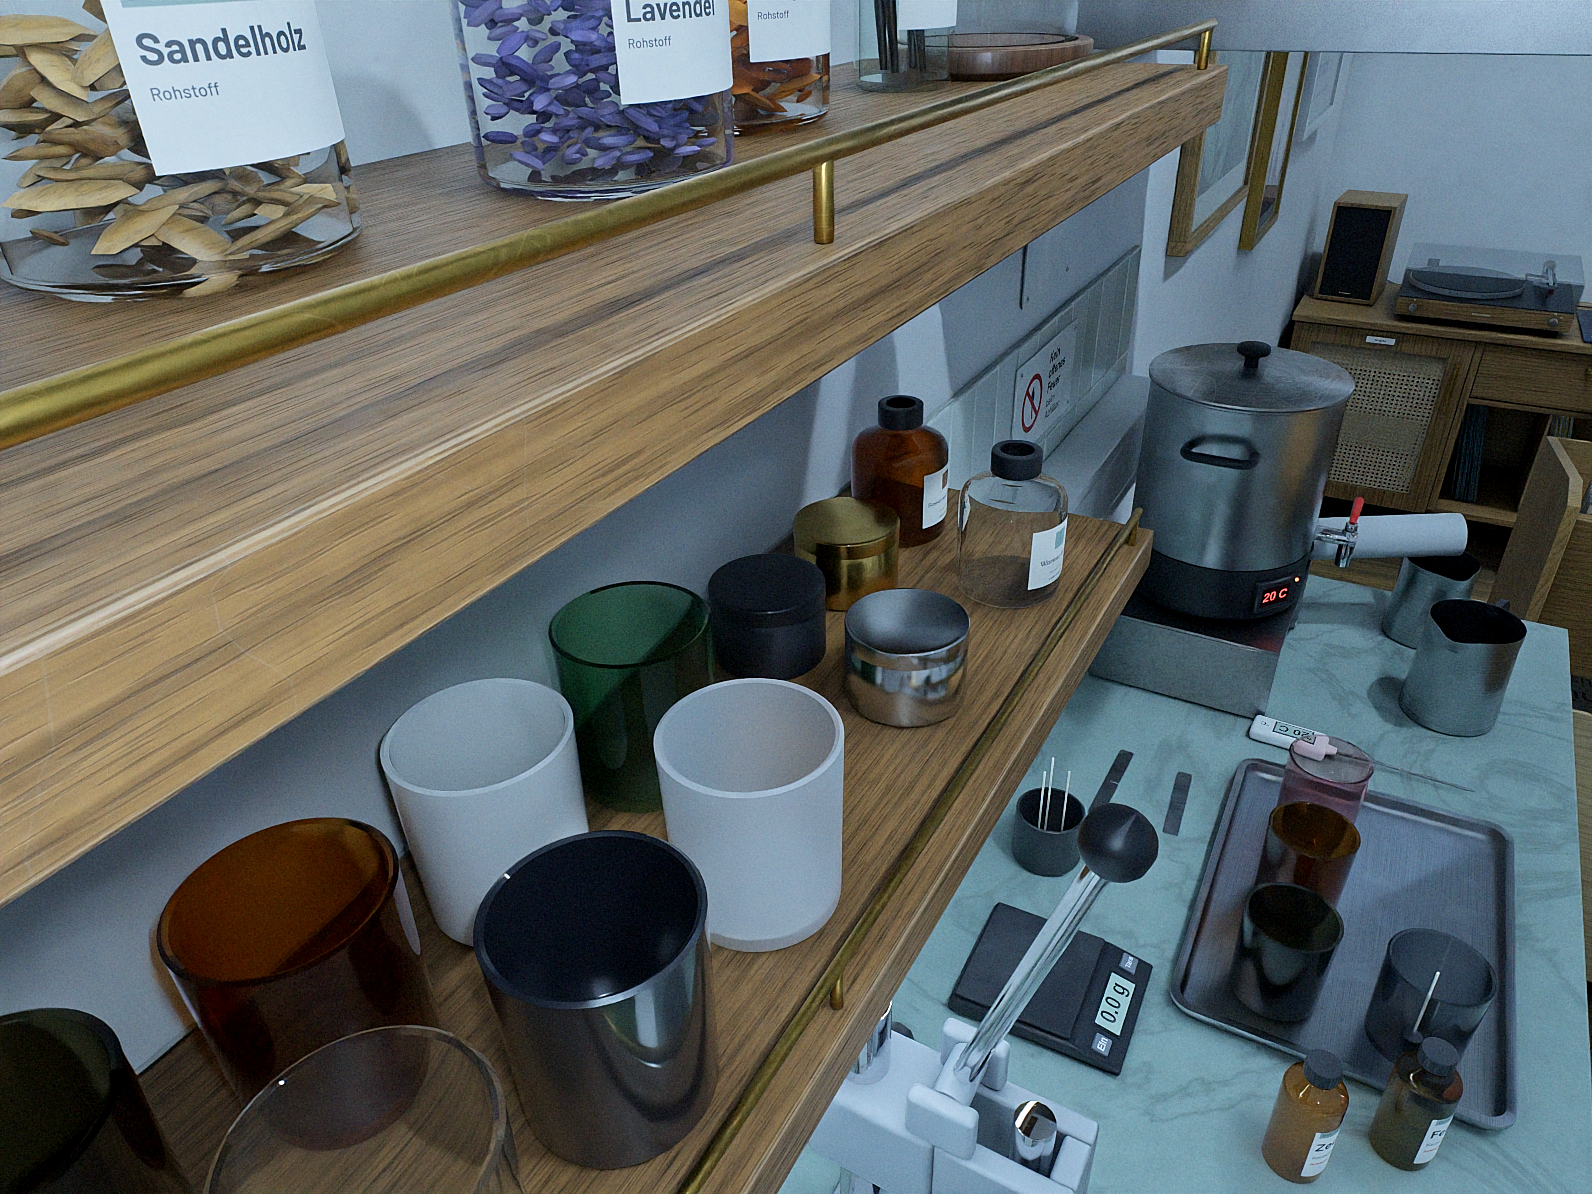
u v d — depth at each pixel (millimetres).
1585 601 1707
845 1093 628
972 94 334
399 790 423
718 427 239
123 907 398
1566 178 3125
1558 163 3118
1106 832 458
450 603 180
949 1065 606
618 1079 350
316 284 257
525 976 396
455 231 302
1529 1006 932
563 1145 373
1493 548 3454
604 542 599
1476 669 1198
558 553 567
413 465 167
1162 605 1302
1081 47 586
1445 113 3196
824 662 640
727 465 692
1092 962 957
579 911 407
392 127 419
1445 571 1412
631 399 209
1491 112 3141
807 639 619
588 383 198
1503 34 611
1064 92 528
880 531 675
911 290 311
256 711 152
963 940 1012
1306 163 2871
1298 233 3089
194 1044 427
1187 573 1256
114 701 134
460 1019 433
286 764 447
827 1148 656
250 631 148
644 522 628
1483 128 3167
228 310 240
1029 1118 590
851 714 597
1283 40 664
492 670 544
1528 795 1157
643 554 635
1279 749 1234
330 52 389
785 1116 393
